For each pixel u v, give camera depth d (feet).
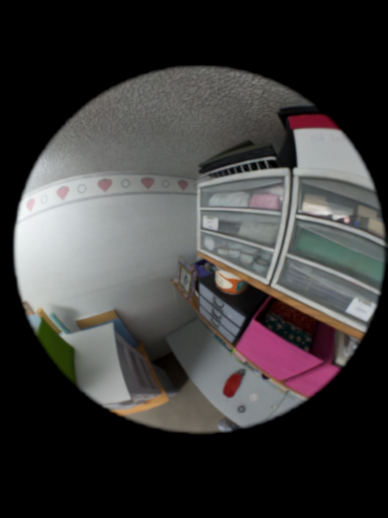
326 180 0.288
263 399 1.003
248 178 0.634
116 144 0.659
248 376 1.865
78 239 1.257
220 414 1.256
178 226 2.506
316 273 0.469
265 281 0.715
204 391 1.570
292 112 0.194
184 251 2.839
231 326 1.279
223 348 2.934
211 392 1.531
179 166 1.614
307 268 0.525
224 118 0.504
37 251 0.669
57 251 1.000
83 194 1.110
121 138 0.596
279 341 0.635
